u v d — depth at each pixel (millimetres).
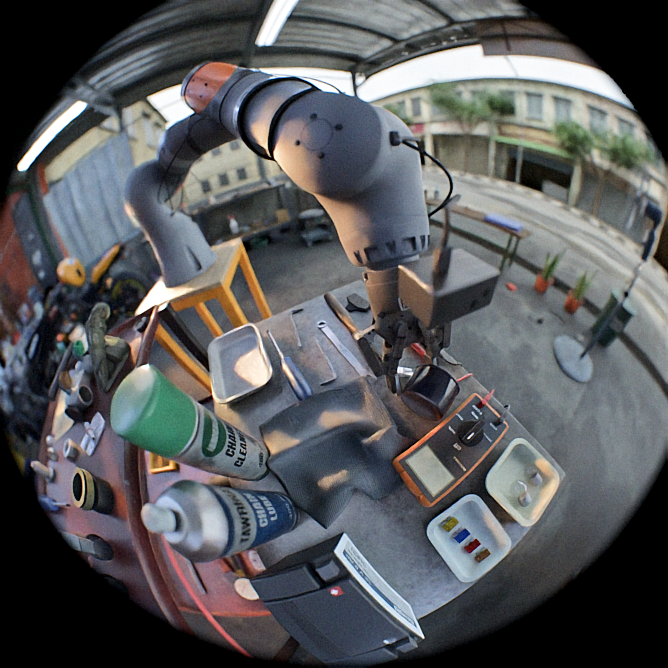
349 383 307
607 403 467
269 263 2200
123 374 191
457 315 130
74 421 110
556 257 1063
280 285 1808
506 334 1084
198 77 135
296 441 233
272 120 126
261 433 263
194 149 309
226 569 147
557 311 1129
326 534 153
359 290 504
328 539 145
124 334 266
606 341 706
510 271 1611
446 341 248
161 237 467
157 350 1338
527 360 909
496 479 161
